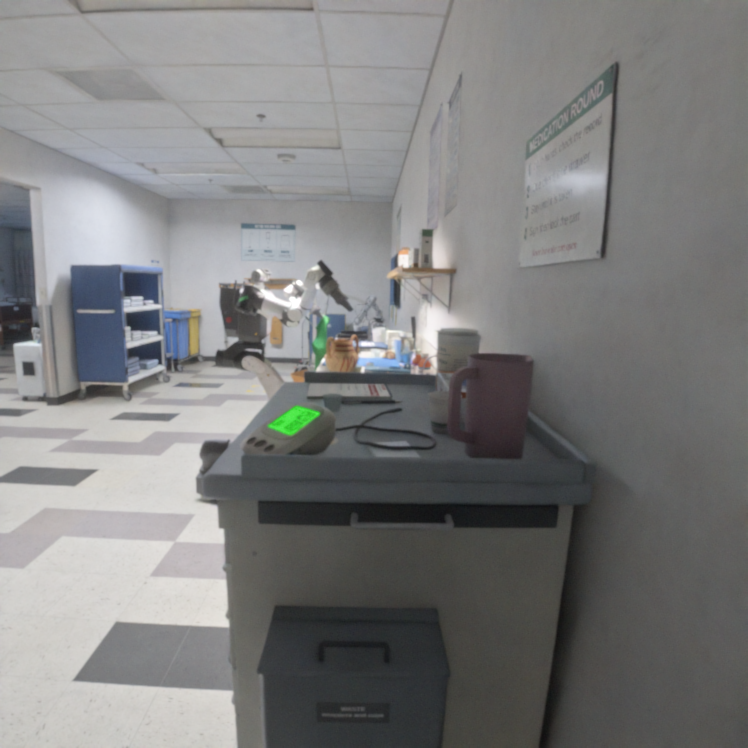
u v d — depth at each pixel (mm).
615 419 695
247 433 868
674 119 557
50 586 1964
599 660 707
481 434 743
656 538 582
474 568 733
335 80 3061
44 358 4797
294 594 738
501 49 1331
